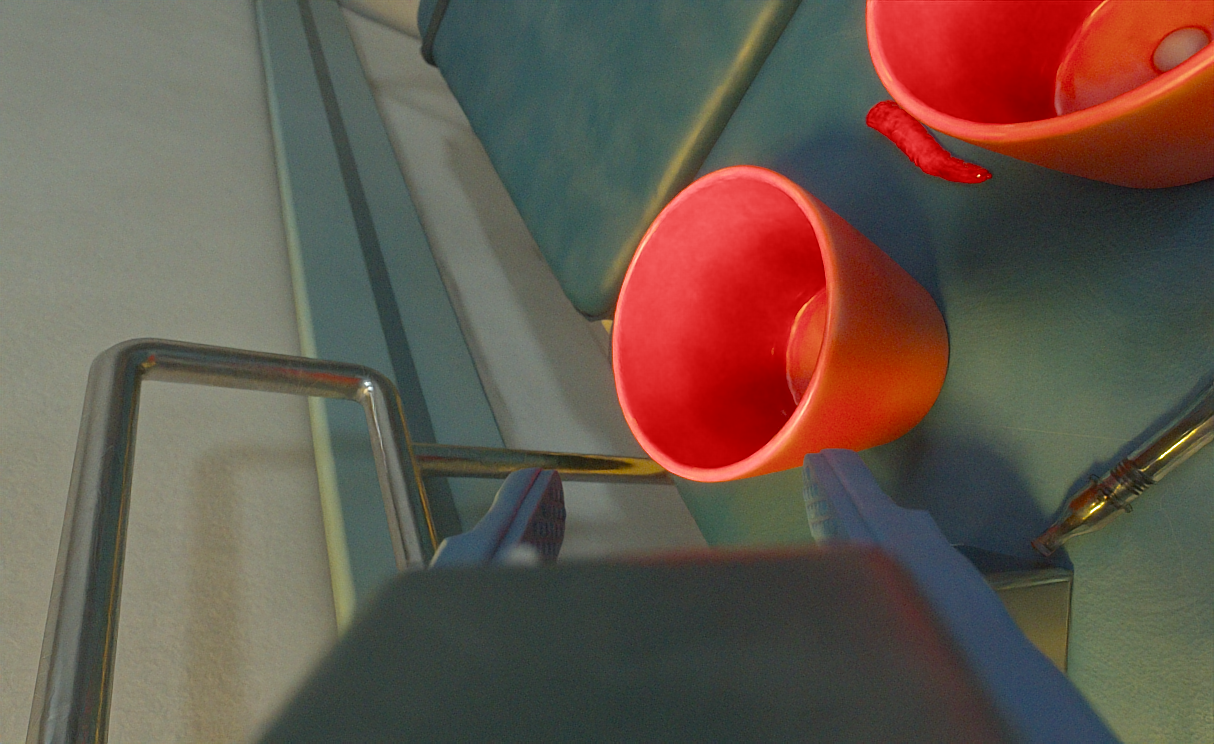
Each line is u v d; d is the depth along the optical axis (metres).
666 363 0.288
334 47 1.108
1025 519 0.241
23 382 0.424
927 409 0.268
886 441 0.273
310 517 0.451
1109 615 0.218
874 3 0.203
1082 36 0.240
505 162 0.609
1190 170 0.197
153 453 0.431
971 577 0.093
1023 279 0.252
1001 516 0.247
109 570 0.259
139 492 0.407
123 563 0.268
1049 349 0.242
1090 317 0.234
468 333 0.709
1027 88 0.240
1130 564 0.216
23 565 0.348
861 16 0.326
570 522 0.569
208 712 0.339
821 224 0.208
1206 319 0.209
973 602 0.087
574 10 0.547
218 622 0.374
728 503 0.352
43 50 0.721
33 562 0.352
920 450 0.274
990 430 0.254
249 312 0.571
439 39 0.790
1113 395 0.225
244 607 0.386
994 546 0.248
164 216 0.612
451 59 0.752
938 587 0.090
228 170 0.720
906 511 0.114
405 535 0.340
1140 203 0.227
